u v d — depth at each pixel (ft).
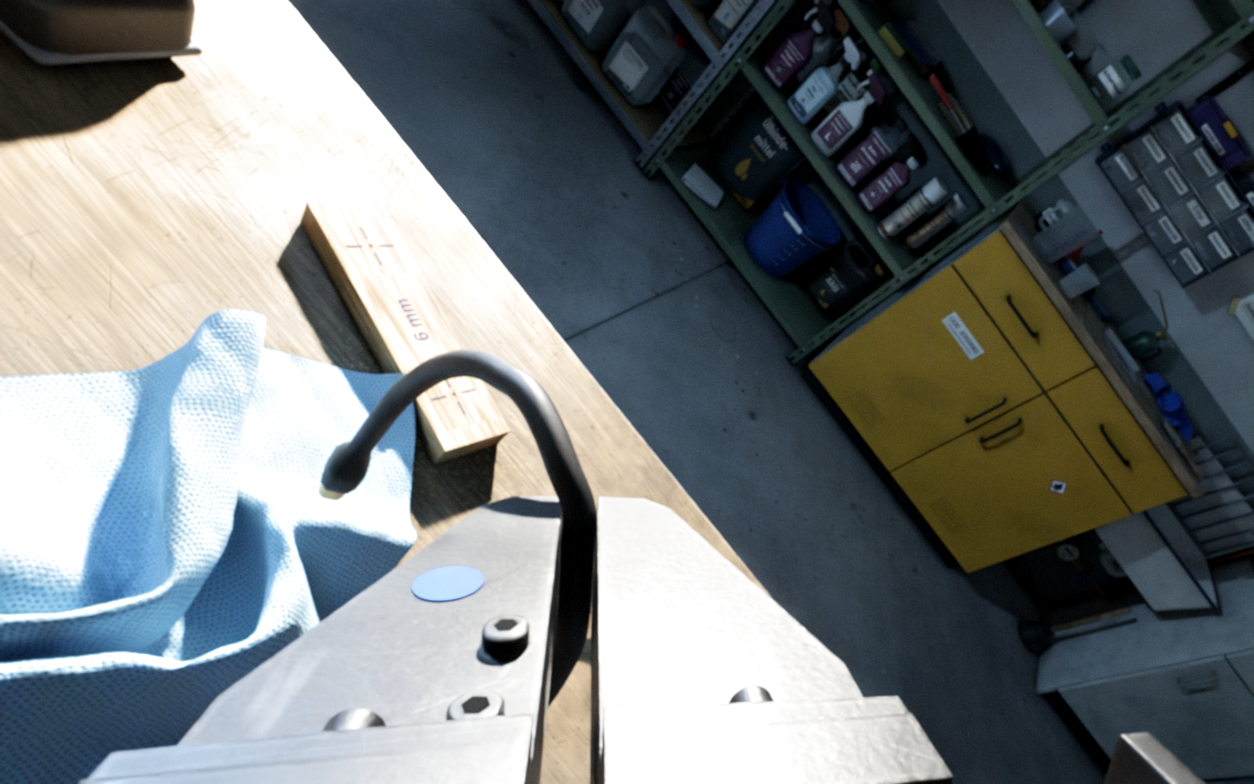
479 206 5.496
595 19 7.056
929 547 7.985
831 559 6.539
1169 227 6.246
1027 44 6.511
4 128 0.927
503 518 0.389
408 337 1.136
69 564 0.722
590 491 0.416
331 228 1.133
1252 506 7.498
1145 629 7.797
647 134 7.337
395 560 0.958
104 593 0.750
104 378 0.865
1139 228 6.780
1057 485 6.753
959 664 7.237
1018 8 5.285
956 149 5.944
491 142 5.974
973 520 7.389
